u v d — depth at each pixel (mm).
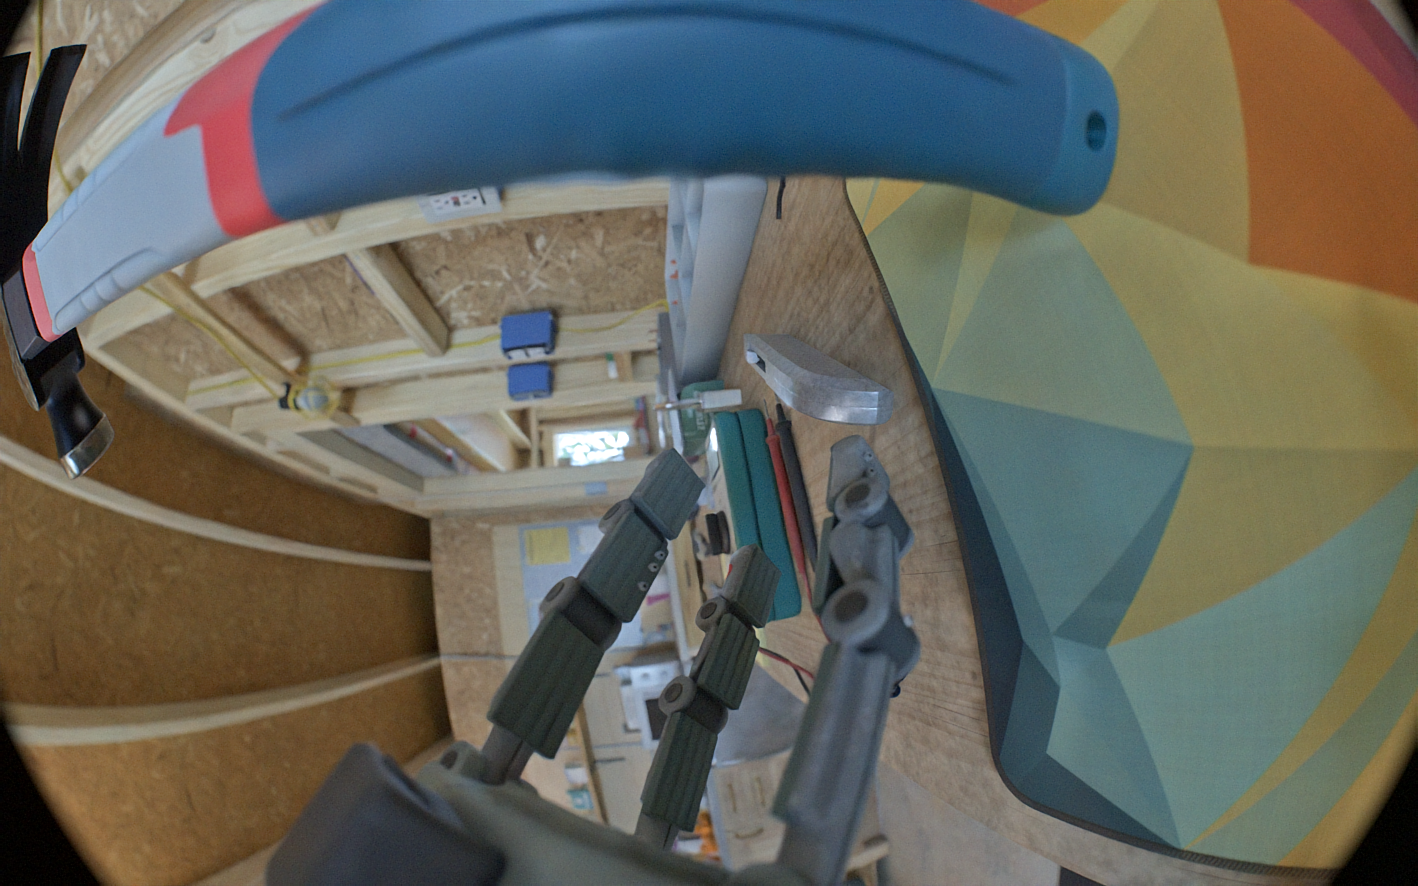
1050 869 534
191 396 651
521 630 2251
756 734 1688
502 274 731
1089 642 73
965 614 126
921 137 53
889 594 85
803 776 53
